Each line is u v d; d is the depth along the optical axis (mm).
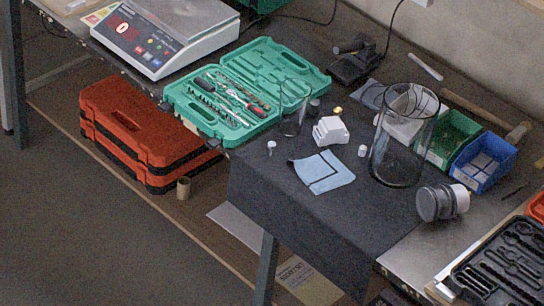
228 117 2853
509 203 2753
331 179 2734
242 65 3030
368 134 2895
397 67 3152
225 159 3612
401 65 3162
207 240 3317
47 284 3390
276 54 3110
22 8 4517
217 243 3312
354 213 2655
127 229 3611
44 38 4374
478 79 3147
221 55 3100
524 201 2765
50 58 4277
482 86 3148
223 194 3481
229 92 2924
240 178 2790
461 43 3131
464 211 2665
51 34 4400
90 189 3737
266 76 3017
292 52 3099
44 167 3796
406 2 3215
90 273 3445
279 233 2772
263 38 3138
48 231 3564
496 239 2580
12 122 3870
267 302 3128
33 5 3192
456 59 3174
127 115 3456
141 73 2994
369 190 2725
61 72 3931
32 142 3887
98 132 3518
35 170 3779
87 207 3669
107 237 3573
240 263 3259
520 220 2637
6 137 3893
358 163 2800
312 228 2659
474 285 2458
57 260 3471
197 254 3560
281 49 3119
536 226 2623
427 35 3214
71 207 3660
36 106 3711
